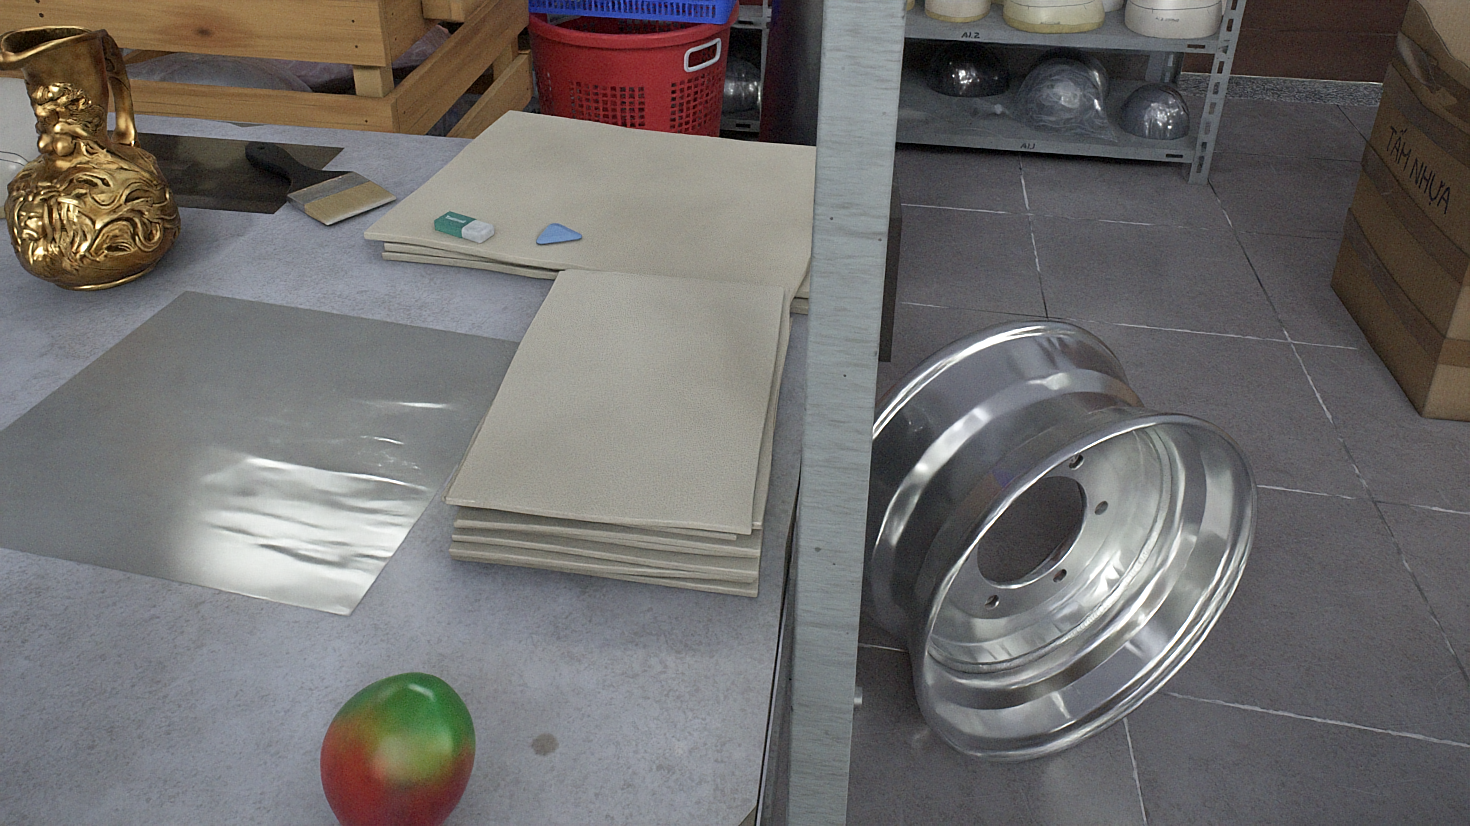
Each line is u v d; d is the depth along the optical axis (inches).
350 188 47.86
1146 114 111.78
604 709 26.32
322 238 45.08
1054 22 106.45
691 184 46.95
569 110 86.49
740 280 40.30
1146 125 111.84
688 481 29.84
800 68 78.48
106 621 28.71
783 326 36.54
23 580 29.92
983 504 49.35
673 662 27.41
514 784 24.77
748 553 28.73
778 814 54.11
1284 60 133.57
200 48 62.49
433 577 29.72
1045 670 58.90
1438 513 72.22
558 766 25.12
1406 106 83.15
